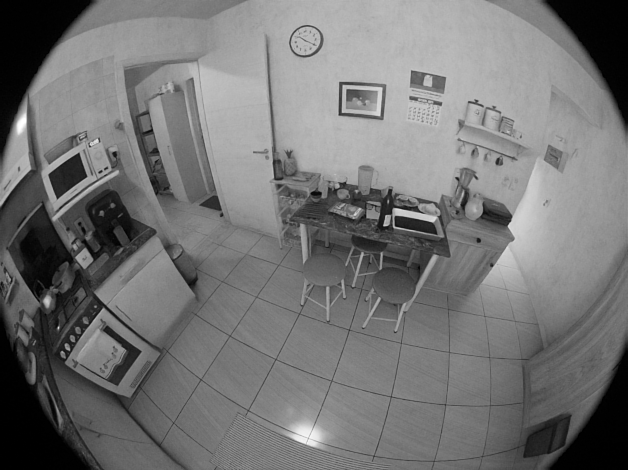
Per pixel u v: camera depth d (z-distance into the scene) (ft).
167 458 1.486
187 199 9.899
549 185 4.305
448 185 4.630
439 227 3.832
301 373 3.896
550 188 4.252
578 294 2.302
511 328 4.068
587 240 2.230
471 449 1.843
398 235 3.834
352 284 5.776
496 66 2.269
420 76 3.296
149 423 2.235
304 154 5.712
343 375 3.849
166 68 6.459
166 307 3.912
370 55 3.395
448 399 3.045
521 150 3.119
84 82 1.328
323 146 5.351
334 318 5.058
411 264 6.529
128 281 2.890
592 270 1.854
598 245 1.688
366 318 5.023
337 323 4.938
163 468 1.080
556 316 3.067
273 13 3.133
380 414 3.067
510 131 2.787
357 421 2.993
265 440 2.614
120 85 2.358
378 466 2.106
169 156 8.323
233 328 4.726
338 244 7.390
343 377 3.812
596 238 1.800
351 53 3.499
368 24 2.871
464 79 2.892
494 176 3.883
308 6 2.855
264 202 6.768
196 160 9.673
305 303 5.441
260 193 6.587
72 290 1.976
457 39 2.323
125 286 2.807
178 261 5.132
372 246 5.014
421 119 3.925
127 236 3.131
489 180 4.010
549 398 1.297
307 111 4.842
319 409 3.240
